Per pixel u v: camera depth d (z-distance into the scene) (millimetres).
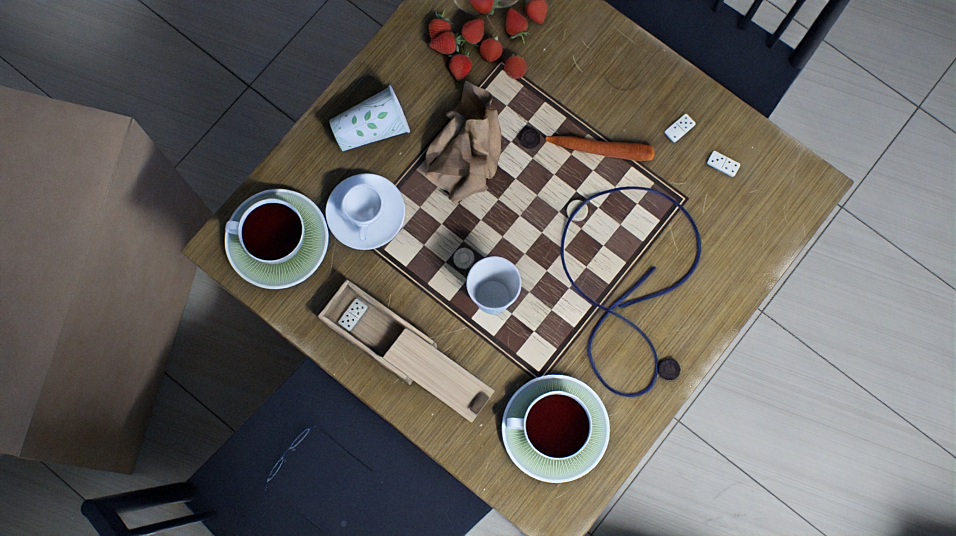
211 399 2464
